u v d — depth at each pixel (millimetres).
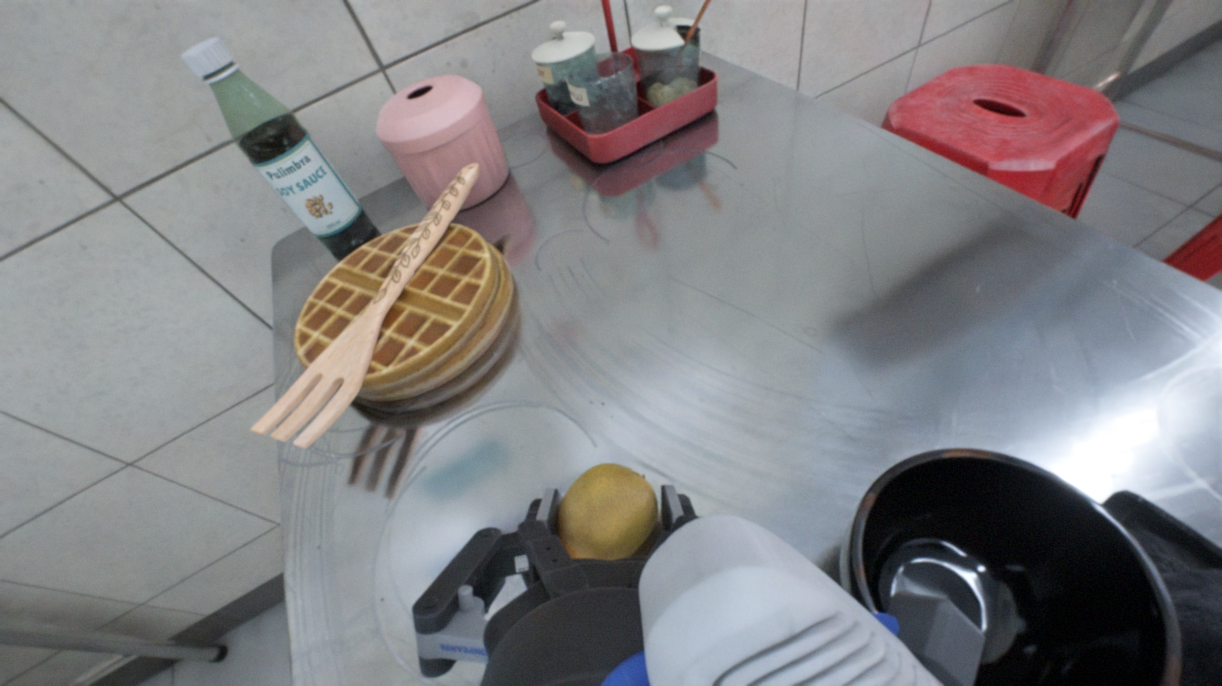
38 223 434
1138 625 147
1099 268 291
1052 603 182
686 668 58
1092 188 1254
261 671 977
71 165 419
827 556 232
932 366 278
